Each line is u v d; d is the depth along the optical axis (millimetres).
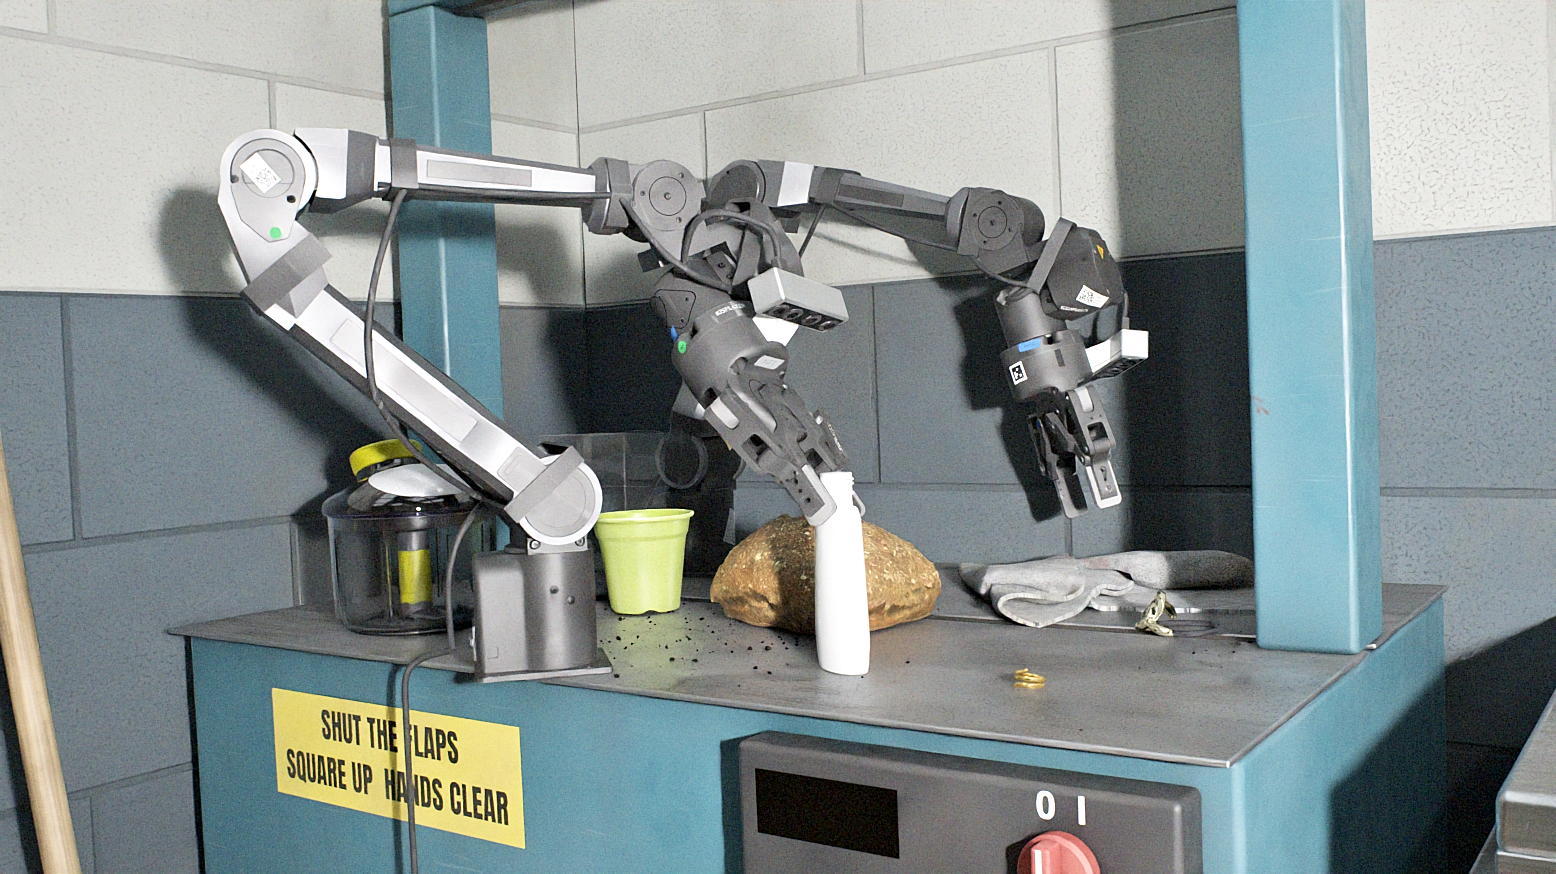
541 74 1718
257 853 1210
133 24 1281
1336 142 913
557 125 1740
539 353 1710
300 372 1428
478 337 1455
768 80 1598
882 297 1525
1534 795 621
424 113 1420
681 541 1226
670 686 921
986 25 1437
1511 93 1161
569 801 986
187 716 1318
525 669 971
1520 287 1164
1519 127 1159
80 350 1237
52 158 1218
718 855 910
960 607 1191
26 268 1198
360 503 1133
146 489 1287
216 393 1348
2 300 1181
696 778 917
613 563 1212
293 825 1177
